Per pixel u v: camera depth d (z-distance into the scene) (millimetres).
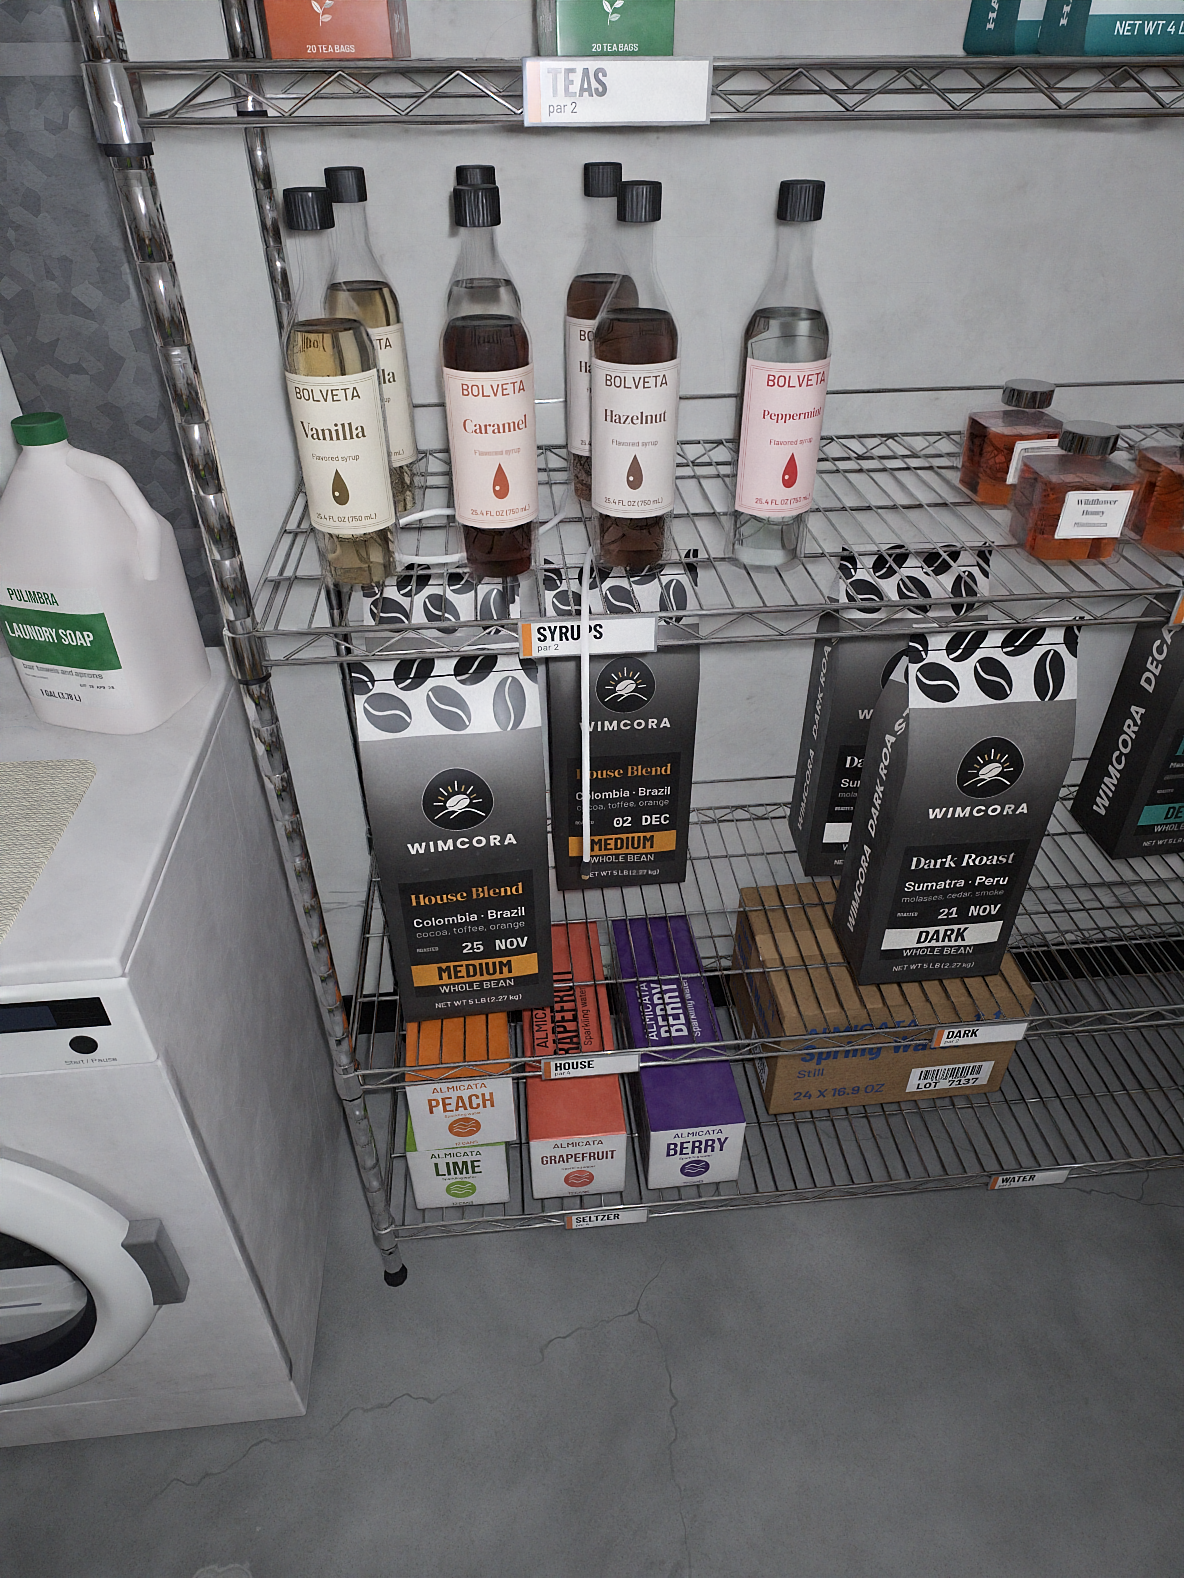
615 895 1632
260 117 600
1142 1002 1822
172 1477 1220
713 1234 1468
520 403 779
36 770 958
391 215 1030
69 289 996
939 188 1064
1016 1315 1372
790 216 733
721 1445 1245
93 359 1036
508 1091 1218
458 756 989
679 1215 1492
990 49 835
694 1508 1192
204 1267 1030
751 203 1056
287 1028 1285
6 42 879
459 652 827
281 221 1007
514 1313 1377
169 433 1087
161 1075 847
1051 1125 1614
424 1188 1321
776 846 1602
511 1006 1193
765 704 1437
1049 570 889
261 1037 1159
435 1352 1336
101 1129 882
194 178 995
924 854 1109
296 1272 1255
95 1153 901
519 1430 1260
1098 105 1033
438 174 1013
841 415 1199
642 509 841
